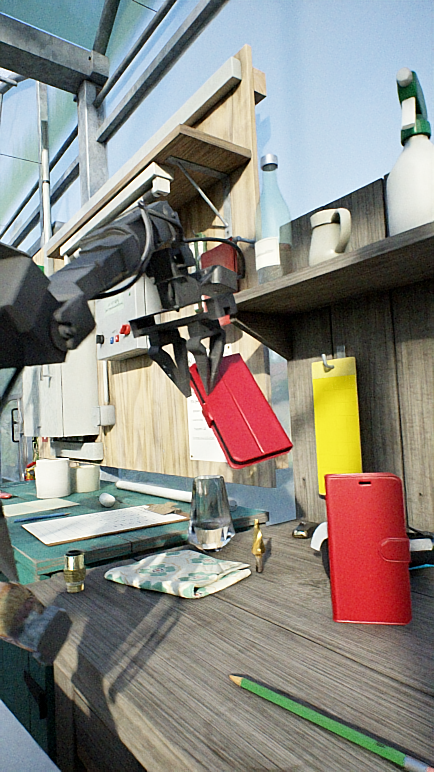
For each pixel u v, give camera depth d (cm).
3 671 101.3
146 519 104.4
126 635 49.8
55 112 265.8
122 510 116.1
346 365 85.9
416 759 29.3
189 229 134.4
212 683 40.1
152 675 41.8
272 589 60.6
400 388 80.4
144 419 156.5
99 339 160.7
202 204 129.2
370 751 31.0
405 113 63.6
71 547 85.7
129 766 47.5
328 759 30.7
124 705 38.7
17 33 189.9
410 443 79.1
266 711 36.0
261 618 52.9
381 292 83.2
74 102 243.0
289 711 35.7
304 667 41.8
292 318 100.3
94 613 55.9
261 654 44.5
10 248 27.7
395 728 33.3
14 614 36.7
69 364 180.6
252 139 113.3
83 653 46.4
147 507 118.3
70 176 240.9
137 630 50.8
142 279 144.5
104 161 213.2
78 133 216.4
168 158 110.4
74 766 59.4
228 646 46.3
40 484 143.3
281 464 111.1
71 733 60.0
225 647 46.2
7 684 98.6
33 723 83.9
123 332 145.9
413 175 63.2
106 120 202.4
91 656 45.7
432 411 76.0
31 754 43.8
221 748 32.2
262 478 111.1
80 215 191.5
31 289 28.1
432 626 48.3
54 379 178.5
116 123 199.7
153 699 38.2
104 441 182.1
